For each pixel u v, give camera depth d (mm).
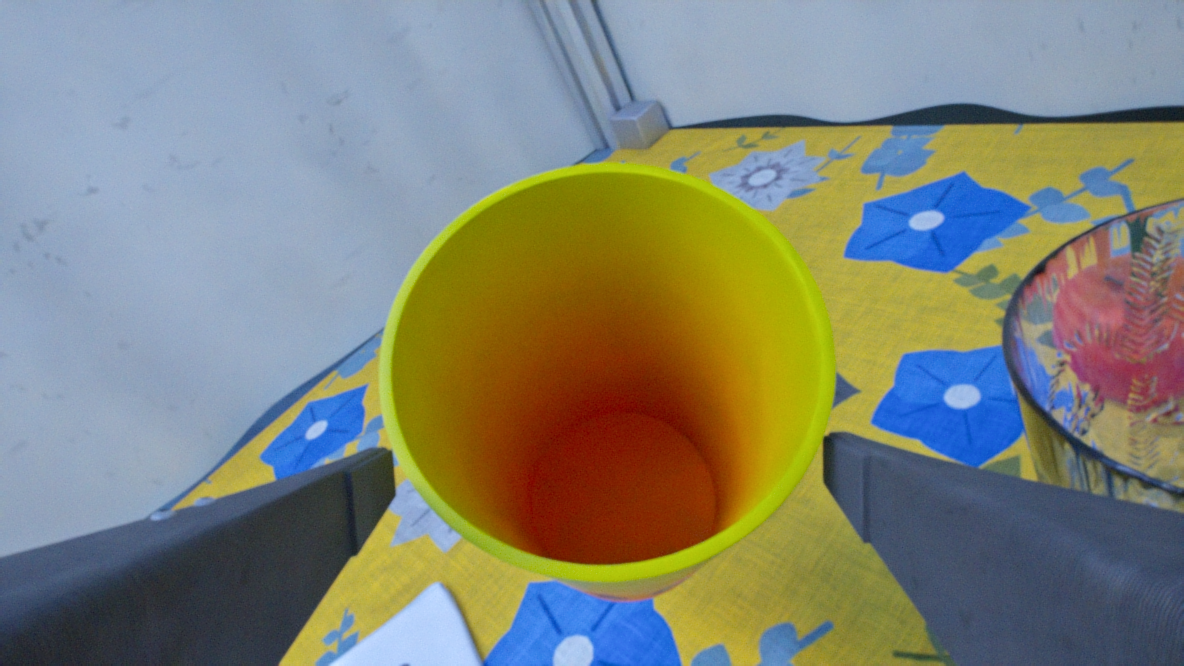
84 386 524
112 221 530
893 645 264
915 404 342
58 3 469
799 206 516
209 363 595
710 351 185
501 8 674
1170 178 381
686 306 177
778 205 529
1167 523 60
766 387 160
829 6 528
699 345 188
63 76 482
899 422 338
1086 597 56
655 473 239
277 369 628
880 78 545
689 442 243
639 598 203
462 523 114
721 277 157
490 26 674
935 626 83
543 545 232
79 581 57
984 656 72
